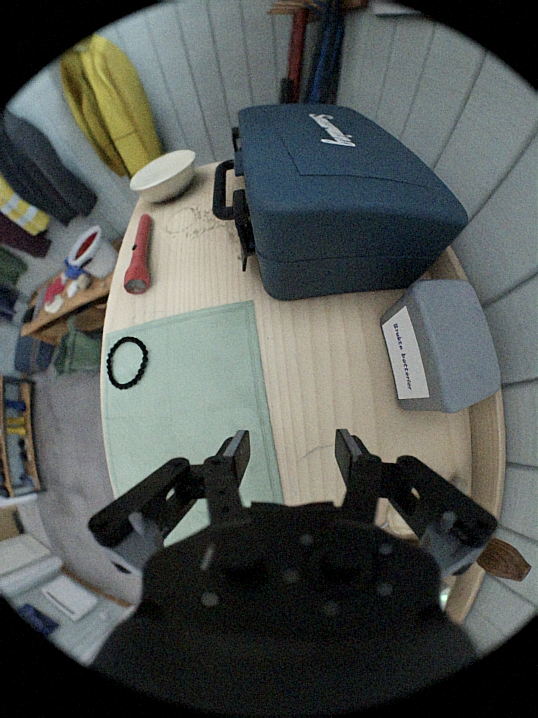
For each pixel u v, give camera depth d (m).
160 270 0.246
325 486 0.179
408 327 0.158
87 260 0.625
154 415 0.200
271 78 0.301
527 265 0.089
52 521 0.814
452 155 0.116
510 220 0.089
